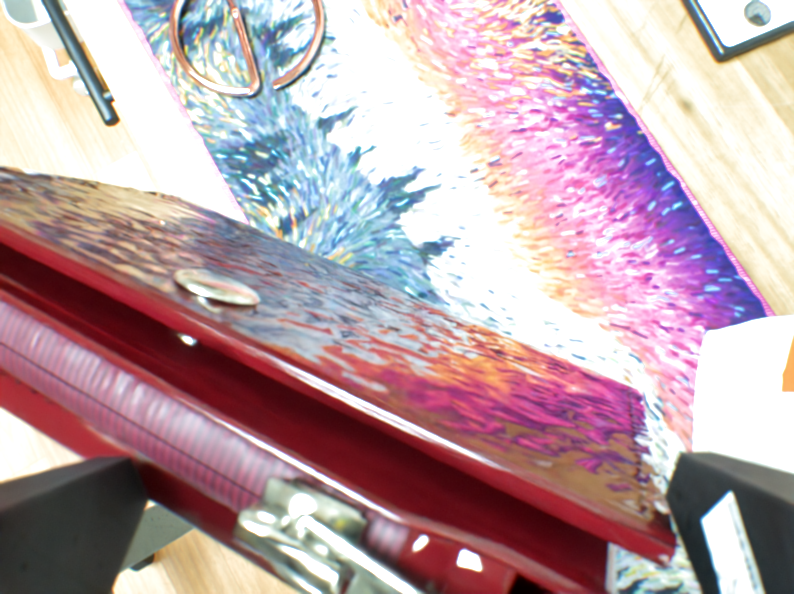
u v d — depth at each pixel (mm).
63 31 476
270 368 102
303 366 102
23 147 1176
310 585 82
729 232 318
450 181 323
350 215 319
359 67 333
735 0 330
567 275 314
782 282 314
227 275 145
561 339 309
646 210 319
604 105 329
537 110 328
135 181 1164
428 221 319
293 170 324
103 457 96
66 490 79
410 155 325
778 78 332
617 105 328
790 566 67
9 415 1096
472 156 325
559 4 339
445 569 83
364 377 110
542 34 336
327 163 324
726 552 80
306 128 327
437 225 319
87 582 84
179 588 1047
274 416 98
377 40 336
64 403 103
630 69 333
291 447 91
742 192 322
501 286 314
